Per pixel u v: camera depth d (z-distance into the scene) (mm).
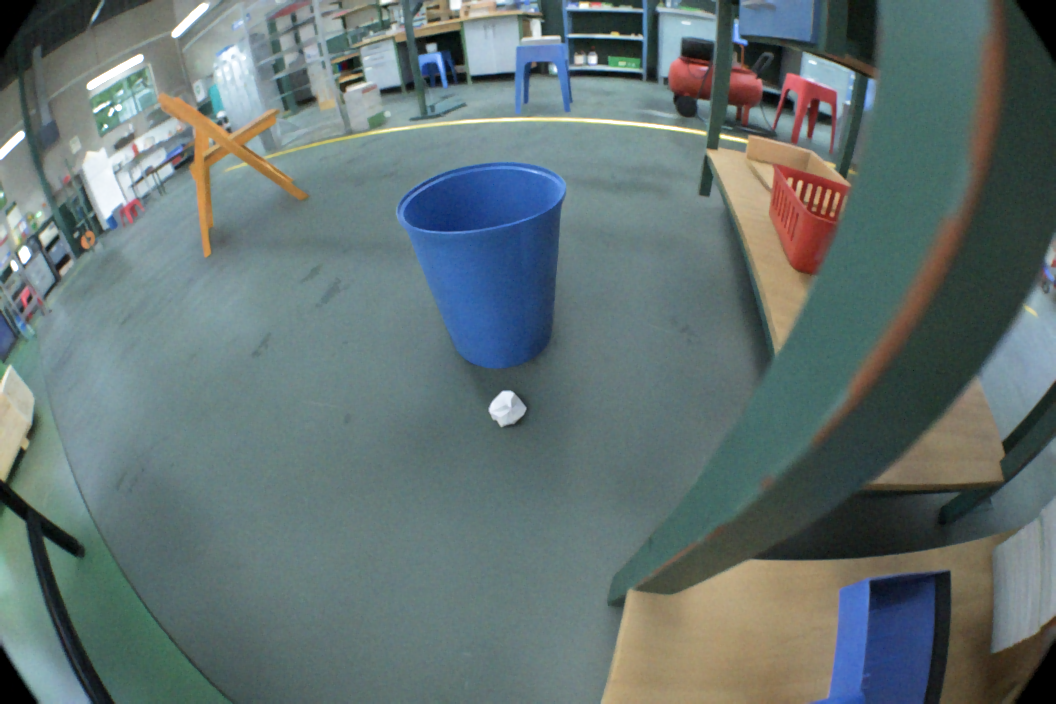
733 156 974
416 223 590
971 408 307
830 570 244
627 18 3078
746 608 244
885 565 225
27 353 1189
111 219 2960
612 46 3403
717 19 698
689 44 1687
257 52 3711
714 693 195
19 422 479
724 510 123
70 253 2873
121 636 255
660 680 215
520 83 1980
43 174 1659
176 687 237
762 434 105
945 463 271
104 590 310
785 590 245
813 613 221
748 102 1807
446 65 3686
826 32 225
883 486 290
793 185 638
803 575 250
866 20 191
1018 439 229
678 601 262
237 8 3149
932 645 127
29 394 638
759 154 916
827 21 213
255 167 1207
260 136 2655
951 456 274
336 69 3831
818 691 163
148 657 254
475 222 691
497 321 589
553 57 1831
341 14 3278
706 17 2341
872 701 124
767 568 265
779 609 234
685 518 175
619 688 215
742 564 273
